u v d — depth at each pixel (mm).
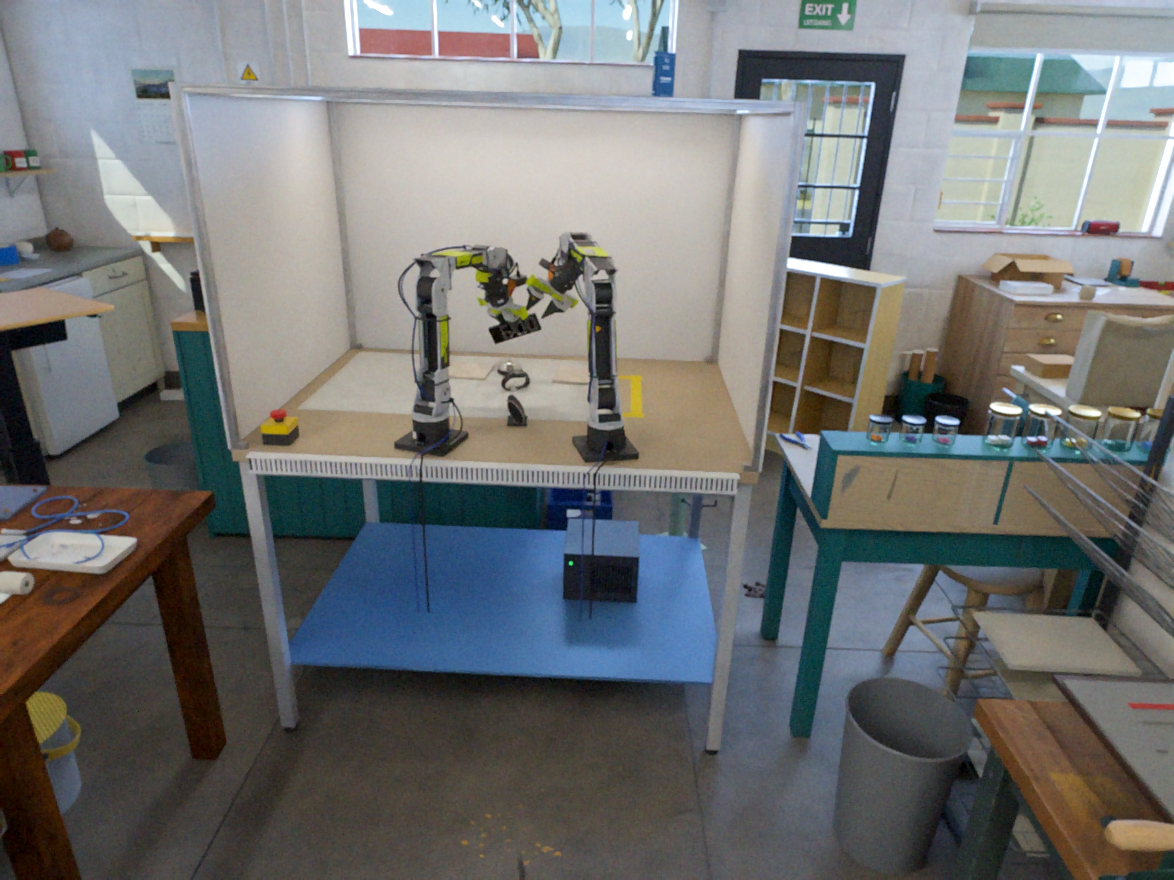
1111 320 2689
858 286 4057
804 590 3089
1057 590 2957
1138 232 4687
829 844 2002
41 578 1622
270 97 2033
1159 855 1159
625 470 1902
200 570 3095
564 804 2094
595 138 2502
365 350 2776
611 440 1949
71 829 1978
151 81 4367
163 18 4250
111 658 2590
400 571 2707
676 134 2487
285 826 2005
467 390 2401
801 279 4287
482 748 2271
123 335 4570
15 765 1421
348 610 2488
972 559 2121
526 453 1972
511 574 2710
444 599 2559
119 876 1862
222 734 2232
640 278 2668
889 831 1865
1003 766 1425
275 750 2241
